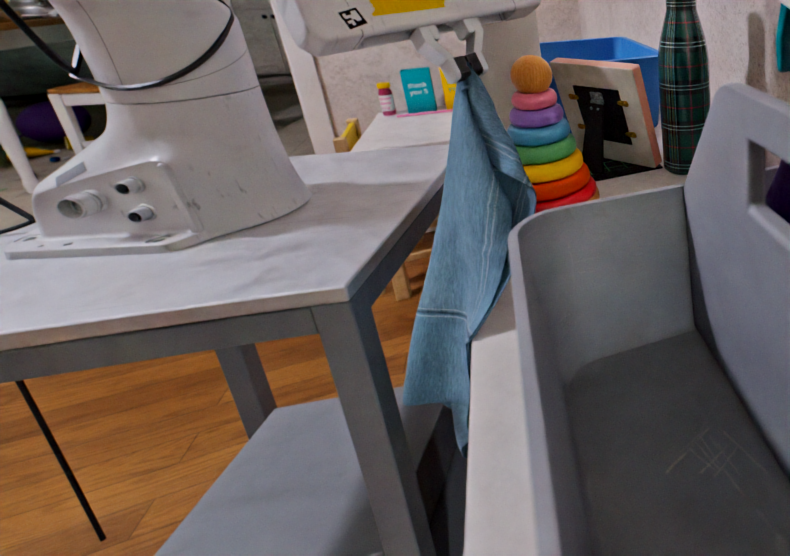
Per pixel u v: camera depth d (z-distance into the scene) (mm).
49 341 430
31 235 555
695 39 683
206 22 537
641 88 697
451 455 862
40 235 557
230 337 460
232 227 566
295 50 1752
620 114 727
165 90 523
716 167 324
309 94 1801
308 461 754
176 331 449
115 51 502
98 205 529
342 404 499
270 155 599
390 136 1608
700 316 402
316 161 774
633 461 307
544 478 170
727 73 831
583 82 729
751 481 294
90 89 2575
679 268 407
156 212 542
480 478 301
